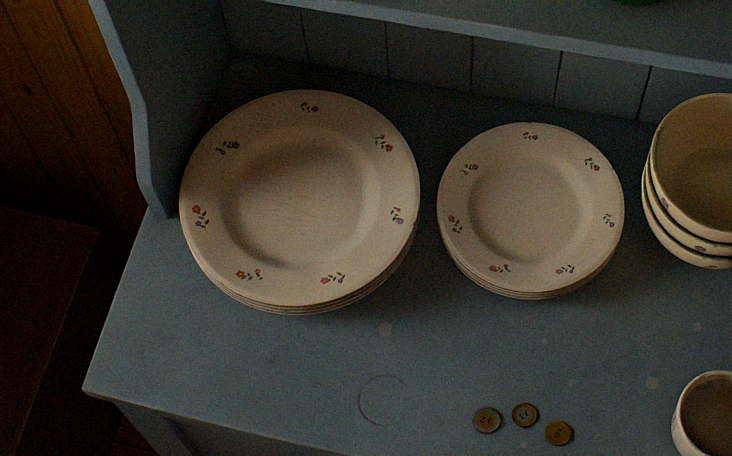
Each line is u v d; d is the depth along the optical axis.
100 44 1.401
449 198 1.118
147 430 1.165
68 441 1.597
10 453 1.387
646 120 1.212
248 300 1.048
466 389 1.037
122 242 1.952
